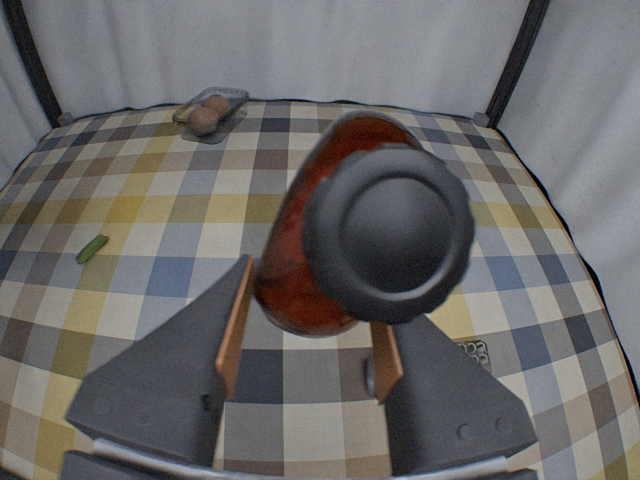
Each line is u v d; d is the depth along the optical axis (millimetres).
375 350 92
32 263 396
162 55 645
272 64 696
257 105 760
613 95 375
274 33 626
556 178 597
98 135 657
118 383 54
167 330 71
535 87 620
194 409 54
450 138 732
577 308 419
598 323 397
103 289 388
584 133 484
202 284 414
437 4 562
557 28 479
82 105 706
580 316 408
